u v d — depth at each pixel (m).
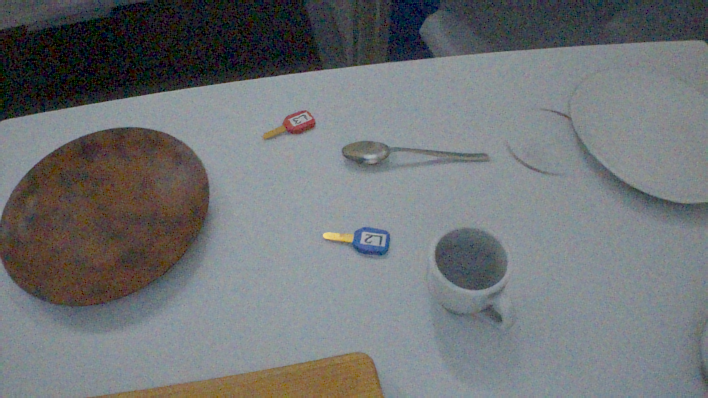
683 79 0.630
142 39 1.504
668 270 0.459
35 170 0.508
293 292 0.450
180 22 1.552
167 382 0.399
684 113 0.578
